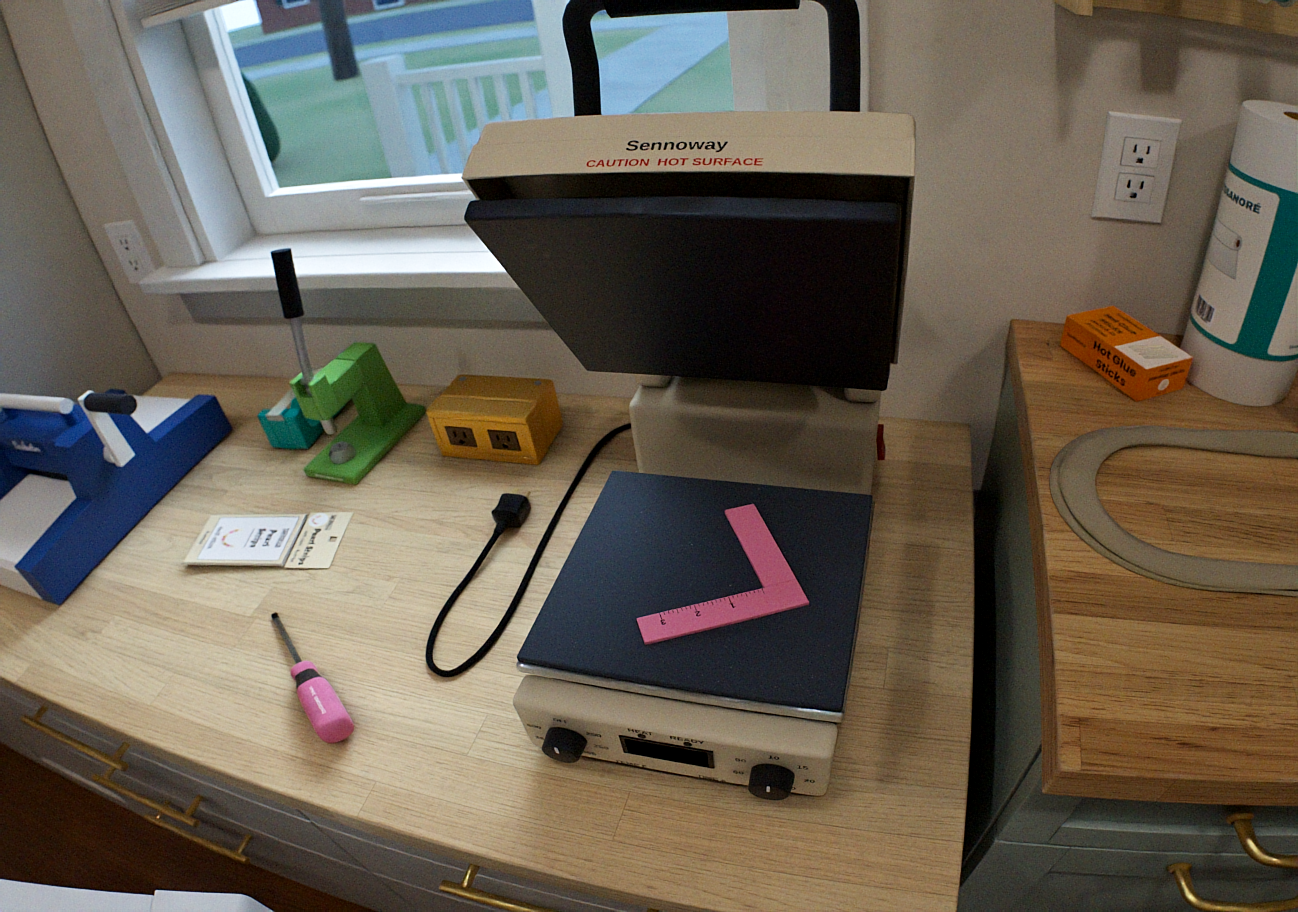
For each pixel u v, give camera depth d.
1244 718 0.390
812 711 0.505
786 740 0.503
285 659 0.706
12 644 0.743
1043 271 0.737
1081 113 0.619
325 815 0.593
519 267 0.475
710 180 0.438
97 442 0.825
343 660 0.700
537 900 0.717
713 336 0.530
